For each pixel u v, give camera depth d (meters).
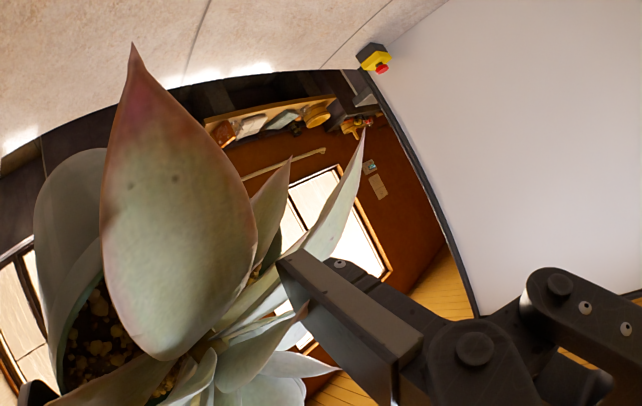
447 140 0.680
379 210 2.717
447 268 2.667
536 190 0.540
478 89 0.550
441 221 0.787
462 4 0.454
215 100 1.517
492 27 0.436
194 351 0.073
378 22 0.508
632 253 0.335
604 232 0.406
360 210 2.600
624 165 0.312
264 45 0.432
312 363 0.071
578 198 0.450
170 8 0.229
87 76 0.234
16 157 0.817
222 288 0.054
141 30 0.233
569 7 0.252
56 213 0.053
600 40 0.234
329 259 0.060
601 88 0.295
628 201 0.325
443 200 0.769
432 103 0.661
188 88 1.611
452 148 0.679
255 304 0.066
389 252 2.653
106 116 1.180
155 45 0.278
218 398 0.058
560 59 0.350
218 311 0.062
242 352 0.058
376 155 2.929
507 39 0.426
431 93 0.649
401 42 0.630
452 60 0.560
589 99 0.335
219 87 1.554
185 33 0.293
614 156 0.331
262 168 2.053
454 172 0.706
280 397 0.060
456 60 0.552
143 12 0.207
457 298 2.049
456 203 0.740
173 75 0.371
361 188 2.641
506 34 0.421
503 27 0.416
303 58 0.553
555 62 0.364
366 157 2.815
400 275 2.672
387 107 0.753
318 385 1.840
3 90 0.116
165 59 0.320
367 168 2.741
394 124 0.759
